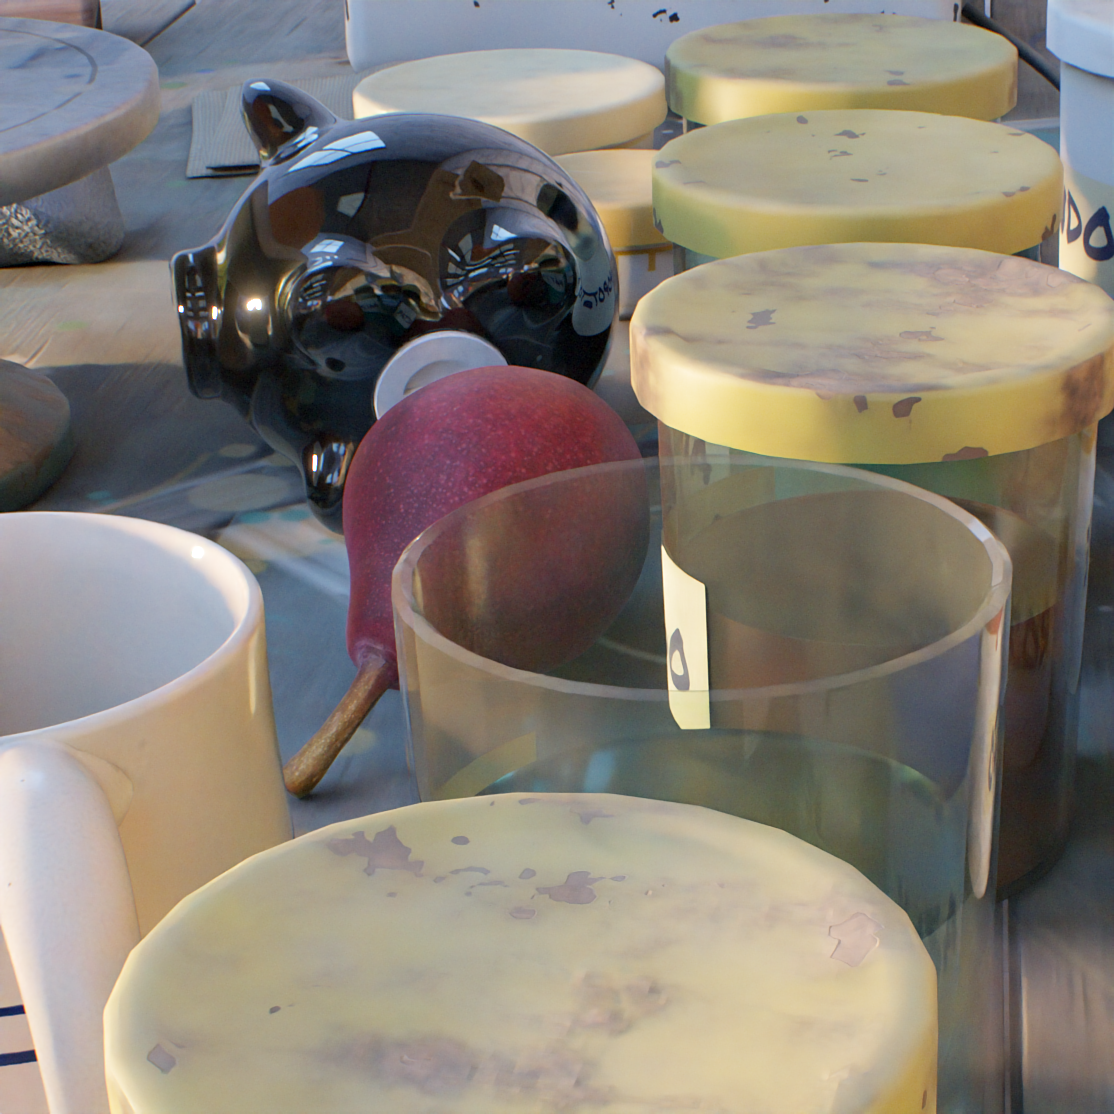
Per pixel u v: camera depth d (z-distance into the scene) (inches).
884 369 18.94
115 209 36.08
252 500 28.47
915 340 19.49
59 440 28.99
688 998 11.80
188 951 12.12
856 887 12.51
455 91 37.35
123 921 13.90
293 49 47.58
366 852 12.96
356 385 26.44
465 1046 11.49
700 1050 11.44
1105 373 19.25
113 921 13.84
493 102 36.73
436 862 12.88
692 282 20.60
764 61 27.35
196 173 39.95
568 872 12.78
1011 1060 21.26
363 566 22.97
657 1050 11.45
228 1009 11.76
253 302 26.58
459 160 26.70
